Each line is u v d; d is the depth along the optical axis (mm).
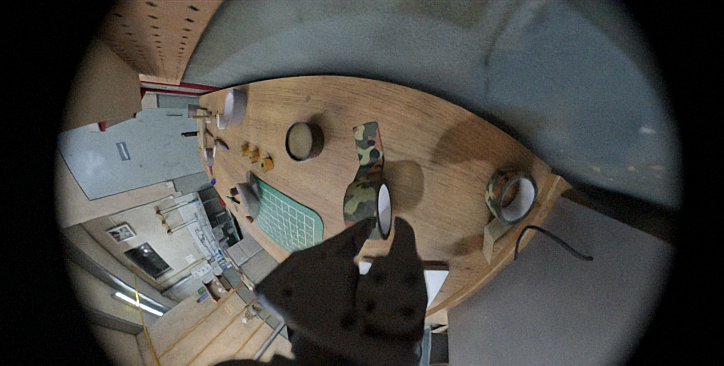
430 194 183
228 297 1167
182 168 761
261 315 1257
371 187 147
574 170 74
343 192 224
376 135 182
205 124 422
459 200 171
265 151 263
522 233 135
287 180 260
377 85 160
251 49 96
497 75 63
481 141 140
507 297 121
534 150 130
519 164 124
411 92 151
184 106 570
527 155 115
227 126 317
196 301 719
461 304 219
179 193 1247
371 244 239
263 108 233
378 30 70
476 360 81
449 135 153
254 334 921
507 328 83
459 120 143
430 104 149
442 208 183
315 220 261
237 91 215
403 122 167
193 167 910
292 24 63
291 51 118
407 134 170
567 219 76
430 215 191
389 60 121
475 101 130
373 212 133
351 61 145
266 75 224
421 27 54
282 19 54
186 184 848
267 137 249
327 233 265
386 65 137
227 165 380
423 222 197
